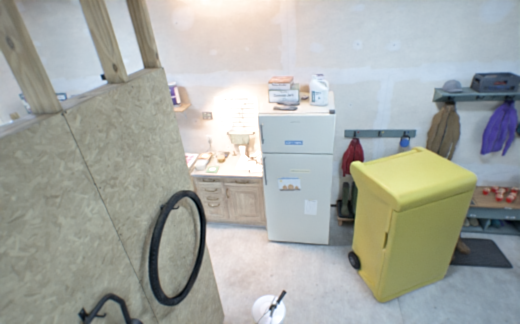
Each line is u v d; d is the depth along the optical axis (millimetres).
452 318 2652
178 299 1673
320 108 2813
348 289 2991
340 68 3187
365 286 3007
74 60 3712
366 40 3000
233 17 3113
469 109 3170
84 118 1070
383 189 2361
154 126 1528
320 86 2776
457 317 2657
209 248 3640
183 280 1911
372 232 2693
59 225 976
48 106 953
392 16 2851
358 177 2690
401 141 3389
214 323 2528
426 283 2925
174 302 1622
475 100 3094
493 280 2959
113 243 1240
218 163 3712
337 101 3381
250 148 3922
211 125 3846
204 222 2044
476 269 3087
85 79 3827
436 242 2631
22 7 3473
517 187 3534
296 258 3398
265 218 3748
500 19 2712
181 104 3714
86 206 1089
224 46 3287
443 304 2775
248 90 3505
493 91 2829
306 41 3107
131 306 1372
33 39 3663
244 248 3597
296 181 3100
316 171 2992
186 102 3736
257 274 3239
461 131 3307
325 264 3291
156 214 1568
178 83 3620
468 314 2673
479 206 3281
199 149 4080
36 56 895
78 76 3823
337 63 3166
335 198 4099
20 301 852
